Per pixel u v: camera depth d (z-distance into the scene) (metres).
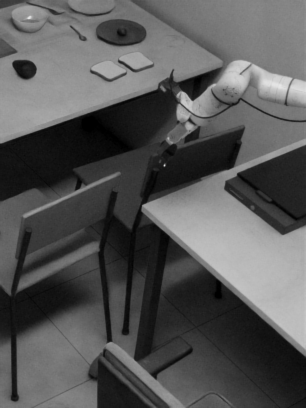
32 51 3.591
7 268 3.052
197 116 2.436
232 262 2.657
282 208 2.777
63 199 2.789
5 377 3.267
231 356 3.351
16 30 3.722
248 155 3.634
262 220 2.804
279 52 3.309
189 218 2.809
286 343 3.402
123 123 4.330
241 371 3.296
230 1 3.443
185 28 3.718
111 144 4.380
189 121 2.498
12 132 3.160
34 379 3.261
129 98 3.373
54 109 3.273
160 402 1.987
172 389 3.230
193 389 3.231
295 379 3.269
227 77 2.331
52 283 3.640
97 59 3.547
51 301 3.563
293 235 2.751
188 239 2.733
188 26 3.698
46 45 3.629
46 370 3.293
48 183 4.141
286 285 2.584
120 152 4.330
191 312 3.522
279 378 3.272
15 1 4.845
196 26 3.656
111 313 3.515
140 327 3.170
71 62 3.528
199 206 2.854
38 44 3.634
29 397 3.198
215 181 2.954
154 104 4.068
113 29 3.724
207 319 3.494
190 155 3.061
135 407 2.034
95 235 3.867
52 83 3.409
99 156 4.304
